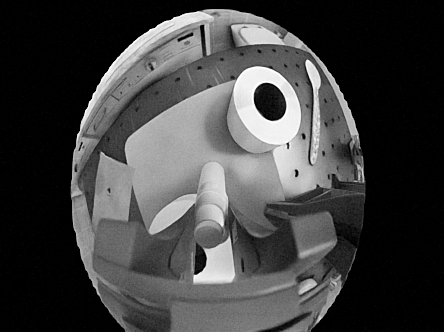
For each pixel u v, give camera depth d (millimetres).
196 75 254
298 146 267
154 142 260
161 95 256
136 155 261
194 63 251
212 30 697
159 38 240
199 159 264
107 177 255
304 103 259
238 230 98
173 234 75
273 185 269
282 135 169
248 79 162
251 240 71
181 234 80
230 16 523
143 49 242
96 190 267
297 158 269
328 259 79
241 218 101
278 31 844
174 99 258
